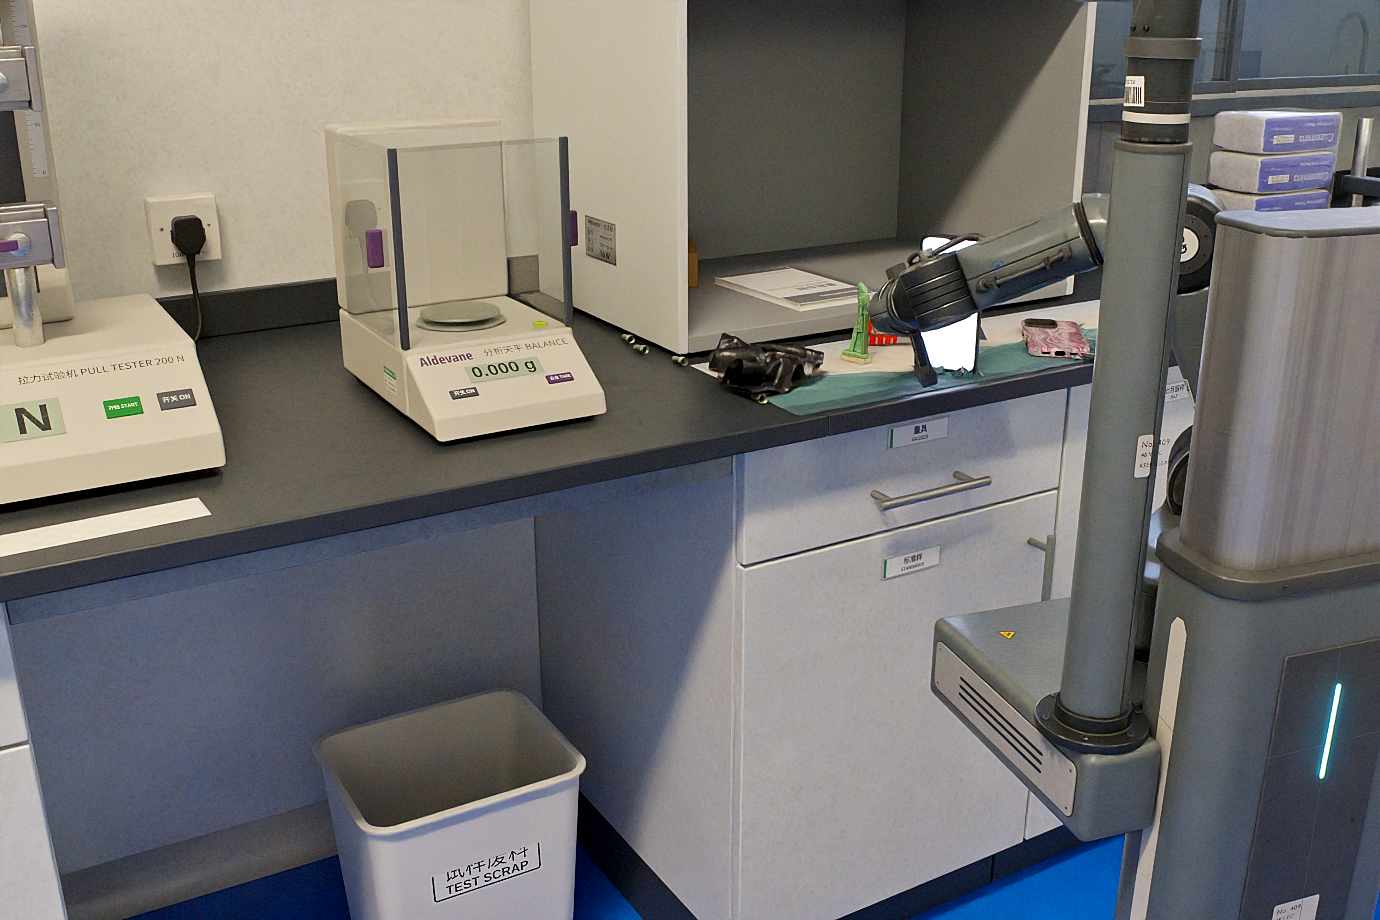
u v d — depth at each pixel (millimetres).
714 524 1595
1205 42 2634
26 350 1324
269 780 1975
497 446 1399
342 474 1321
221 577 1264
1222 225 943
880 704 1737
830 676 1677
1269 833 1045
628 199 1746
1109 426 970
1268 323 918
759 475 1530
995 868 2060
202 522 1205
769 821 1696
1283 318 913
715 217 2145
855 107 2221
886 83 2239
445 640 2060
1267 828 1042
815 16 2133
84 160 1696
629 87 1693
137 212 1747
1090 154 2582
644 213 1715
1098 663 1027
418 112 1899
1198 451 994
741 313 1817
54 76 1650
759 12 2080
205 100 1750
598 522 1878
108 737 1832
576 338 1812
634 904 2006
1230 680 988
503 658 2122
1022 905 2015
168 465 1285
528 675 2155
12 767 1193
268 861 2105
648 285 1739
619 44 1697
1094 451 985
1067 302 2011
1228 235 938
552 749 1809
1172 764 1041
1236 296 937
